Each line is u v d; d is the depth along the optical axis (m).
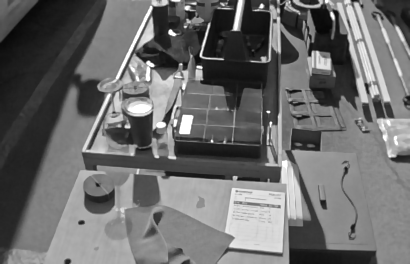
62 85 3.281
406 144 2.715
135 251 1.221
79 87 3.259
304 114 2.996
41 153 2.739
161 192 1.389
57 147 2.780
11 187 2.527
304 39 3.767
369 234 1.981
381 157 2.700
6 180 2.567
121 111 1.688
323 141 2.812
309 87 3.246
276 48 2.025
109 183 1.379
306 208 2.100
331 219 2.048
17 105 3.106
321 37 3.345
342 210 2.087
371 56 3.437
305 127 2.893
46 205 2.430
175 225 1.292
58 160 2.694
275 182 1.485
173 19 2.166
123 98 1.748
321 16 3.682
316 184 2.212
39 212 2.392
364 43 3.730
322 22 3.712
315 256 1.976
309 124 2.936
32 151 2.753
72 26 3.969
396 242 2.231
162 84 1.816
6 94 3.206
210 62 1.735
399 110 3.047
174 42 2.005
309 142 2.789
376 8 4.248
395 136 2.771
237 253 1.222
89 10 4.205
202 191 1.391
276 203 1.345
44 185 2.541
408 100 3.134
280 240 1.245
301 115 3.003
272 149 1.530
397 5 4.314
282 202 1.348
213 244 1.242
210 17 2.159
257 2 2.325
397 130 2.814
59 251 1.223
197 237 1.260
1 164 2.665
